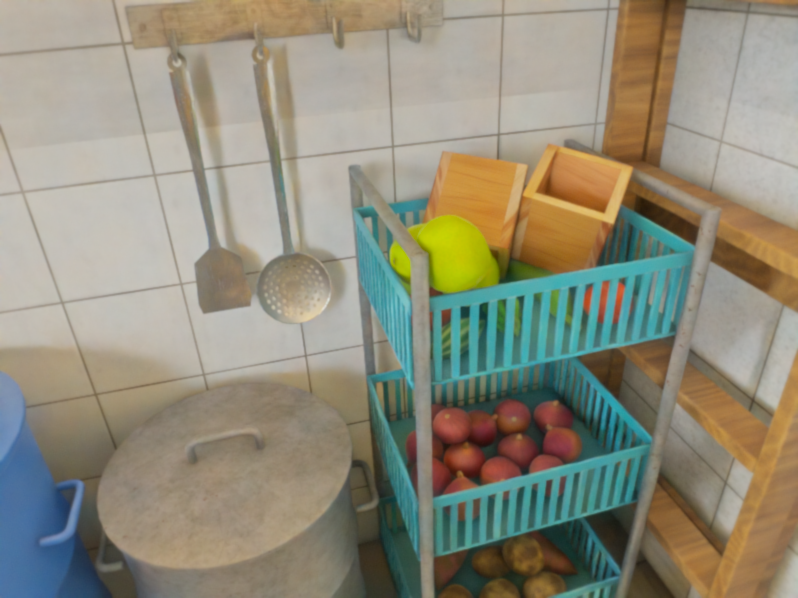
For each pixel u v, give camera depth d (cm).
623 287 64.3
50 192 69.0
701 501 88.7
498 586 88.9
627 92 76.0
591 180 67.9
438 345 55.9
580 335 63.8
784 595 75.1
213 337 83.6
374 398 82.9
